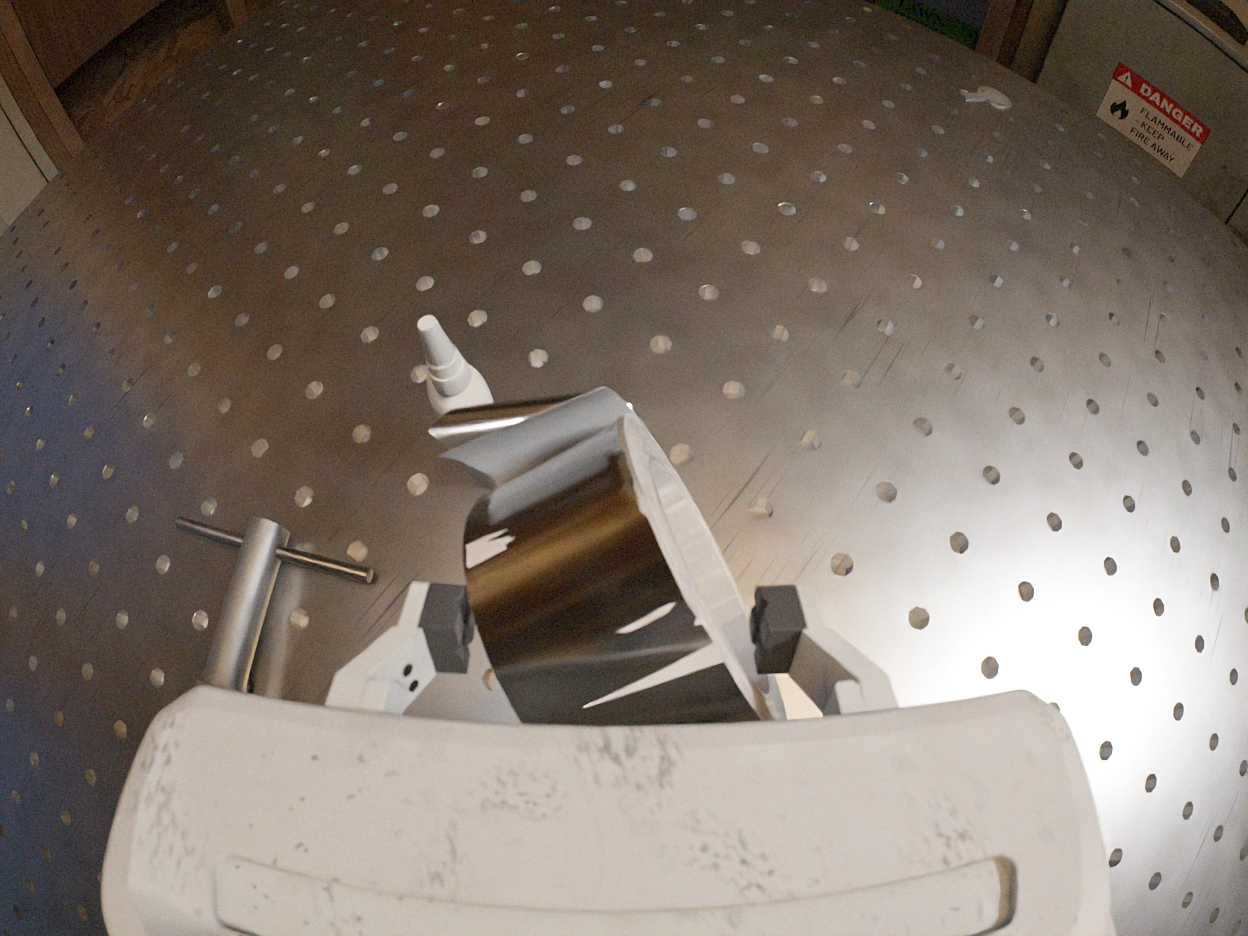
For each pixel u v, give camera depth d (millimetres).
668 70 515
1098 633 295
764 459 348
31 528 334
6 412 382
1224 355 380
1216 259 433
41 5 518
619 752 111
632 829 98
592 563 147
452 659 152
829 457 348
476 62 533
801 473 344
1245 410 356
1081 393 364
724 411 361
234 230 456
